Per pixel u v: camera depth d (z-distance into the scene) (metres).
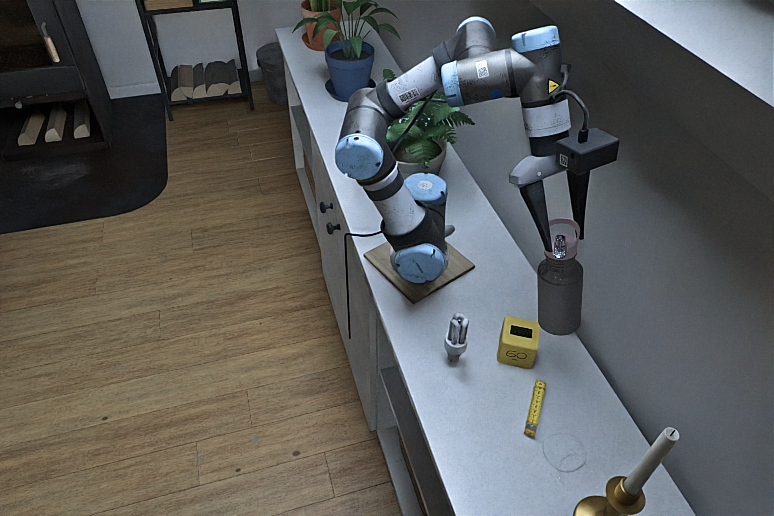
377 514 1.571
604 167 0.971
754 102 0.532
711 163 0.749
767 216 0.683
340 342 1.984
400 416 1.342
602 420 0.994
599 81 0.940
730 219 0.736
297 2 3.070
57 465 1.652
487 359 1.080
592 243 1.049
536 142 0.803
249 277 2.194
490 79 0.772
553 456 0.945
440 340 1.110
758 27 0.548
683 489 0.931
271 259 2.266
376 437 1.734
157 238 2.339
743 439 0.786
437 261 1.007
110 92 3.096
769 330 0.711
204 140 2.852
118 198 2.509
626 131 0.899
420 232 0.986
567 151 0.739
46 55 2.585
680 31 0.600
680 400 0.897
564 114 0.781
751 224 0.707
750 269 0.721
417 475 1.242
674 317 0.874
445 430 0.974
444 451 0.947
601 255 1.029
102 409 1.782
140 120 2.963
